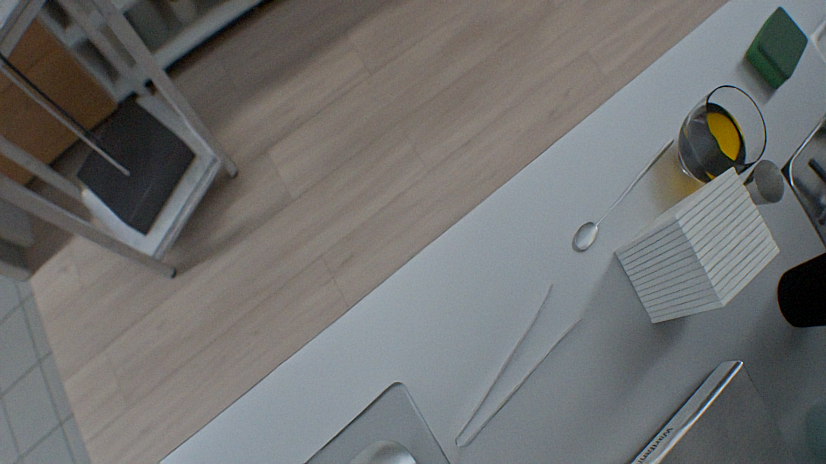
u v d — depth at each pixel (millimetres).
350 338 483
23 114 1131
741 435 420
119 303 1372
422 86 1559
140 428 1293
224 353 1349
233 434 459
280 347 1357
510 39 1609
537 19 1631
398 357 480
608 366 483
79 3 1134
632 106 552
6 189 715
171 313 1371
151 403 1310
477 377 478
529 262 506
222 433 459
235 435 459
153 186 1204
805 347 490
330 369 476
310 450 458
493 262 505
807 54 585
